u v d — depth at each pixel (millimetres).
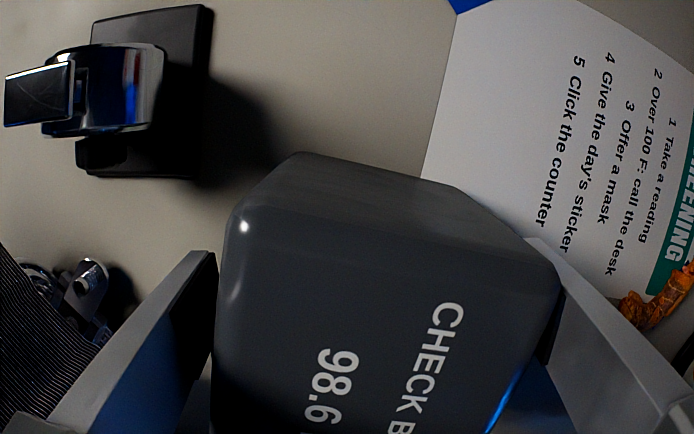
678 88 155
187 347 89
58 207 166
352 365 81
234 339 79
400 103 159
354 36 151
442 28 150
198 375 93
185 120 152
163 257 174
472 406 86
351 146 163
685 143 164
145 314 81
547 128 162
